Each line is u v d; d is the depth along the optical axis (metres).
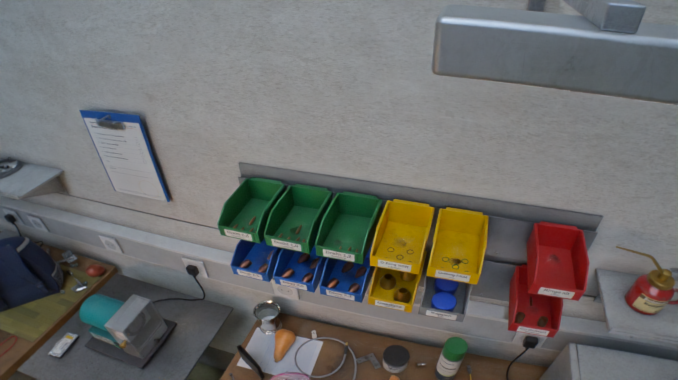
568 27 0.242
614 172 0.747
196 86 0.911
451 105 0.767
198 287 1.522
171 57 0.878
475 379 1.170
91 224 1.412
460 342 1.079
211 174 1.085
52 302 1.418
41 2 0.877
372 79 0.780
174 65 0.890
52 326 1.327
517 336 1.065
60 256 1.643
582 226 0.843
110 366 1.154
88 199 1.379
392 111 0.813
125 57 0.914
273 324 1.305
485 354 1.270
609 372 0.862
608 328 0.765
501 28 0.251
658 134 0.673
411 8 0.672
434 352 1.262
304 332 1.340
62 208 1.477
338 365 1.229
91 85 1.006
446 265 0.849
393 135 0.848
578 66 0.251
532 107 0.720
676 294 0.826
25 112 1.167
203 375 2.046
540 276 0.811
